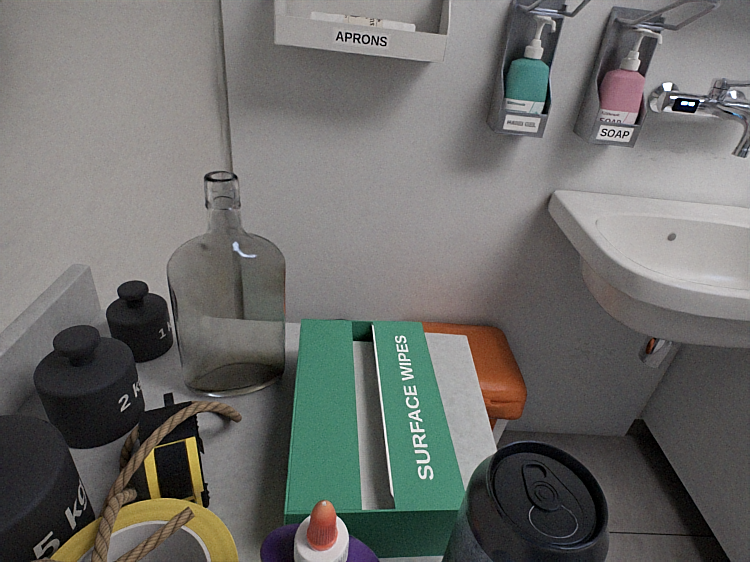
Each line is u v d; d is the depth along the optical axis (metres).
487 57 0.947
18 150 0.415
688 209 1.076
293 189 1.090
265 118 1.002
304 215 1.126
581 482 0.223
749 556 1.116
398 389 0.404
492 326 1.326
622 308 0.864
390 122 1.012
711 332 0.830
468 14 0.905
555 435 1.575
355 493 0.319
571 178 1.091
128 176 0.620
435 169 1.072
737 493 1.162
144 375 0.466
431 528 0.327
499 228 1.158
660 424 1.458
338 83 0.967
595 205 1.032
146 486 0.370
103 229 0.568
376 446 0.376
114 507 0.283
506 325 1.325
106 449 0.393
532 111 0.932
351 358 0.431
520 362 1.403
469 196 1.110
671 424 1.410
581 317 1.316
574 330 1.341
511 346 1.368
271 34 0.916
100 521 0.273
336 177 1.077
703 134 1.043
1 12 0.384
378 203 1.114
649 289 0.787
